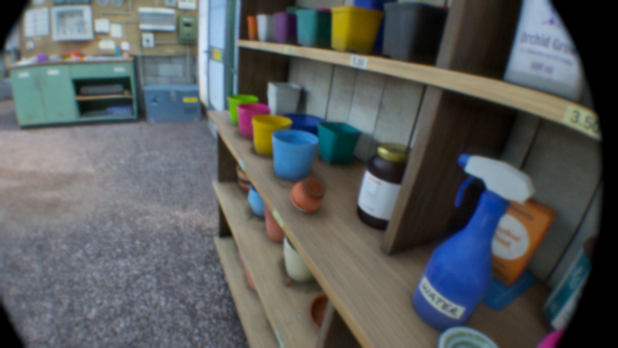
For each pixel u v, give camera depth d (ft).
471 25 1.139
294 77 4.511
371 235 1.878
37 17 10.002
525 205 1.395
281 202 2.142
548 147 1.504
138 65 13.041
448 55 1.187
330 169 2.821
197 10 12.987
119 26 11.857
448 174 1.580
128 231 5.951
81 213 6.276
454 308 1.139
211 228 6.402
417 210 1.605
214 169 9.208
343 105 3.406
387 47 1.582
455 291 1.117
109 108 12.134
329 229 1.891
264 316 4.103
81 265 4.876
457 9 1.106
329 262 1.600
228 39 8.625
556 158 1.466
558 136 1.441
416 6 1.322
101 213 6.361
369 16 1.825
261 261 3.349
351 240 1.807
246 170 2.659
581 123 0.730
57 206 6.375
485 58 1.277
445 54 1.200
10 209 5.940
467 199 1.836
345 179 2.642
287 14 2.665
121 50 12.358
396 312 1.319
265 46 3.085
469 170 1.058
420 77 1.316
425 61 1.507
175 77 14.285
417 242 1.785
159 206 6.957
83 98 11.286
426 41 1.436
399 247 1.710
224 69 9.521
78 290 4.361
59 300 4.110
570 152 1.383
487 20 1.169
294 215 1.999
